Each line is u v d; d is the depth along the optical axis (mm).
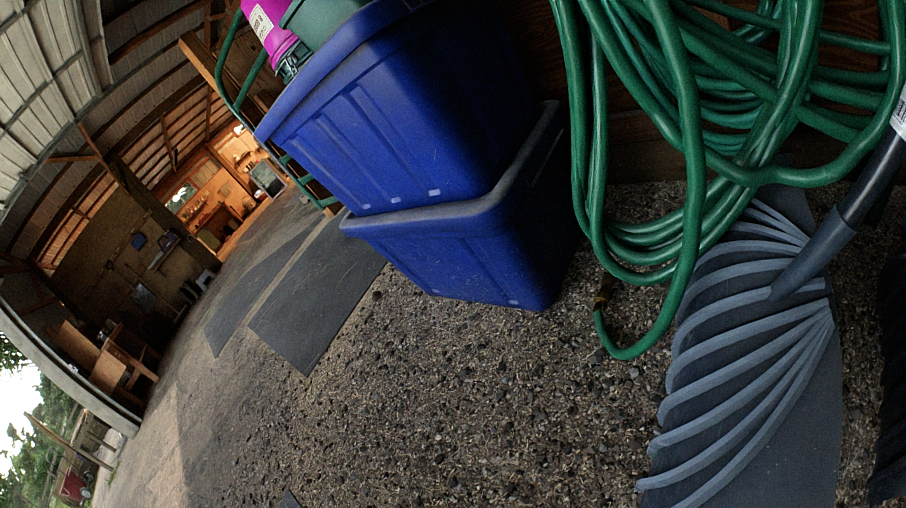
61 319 2666
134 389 3336
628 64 288
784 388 194
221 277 4285
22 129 993
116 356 2460
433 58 456
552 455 564
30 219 2280
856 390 224
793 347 205
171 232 4270
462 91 515
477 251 720
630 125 779
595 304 705
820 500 99
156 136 4804
